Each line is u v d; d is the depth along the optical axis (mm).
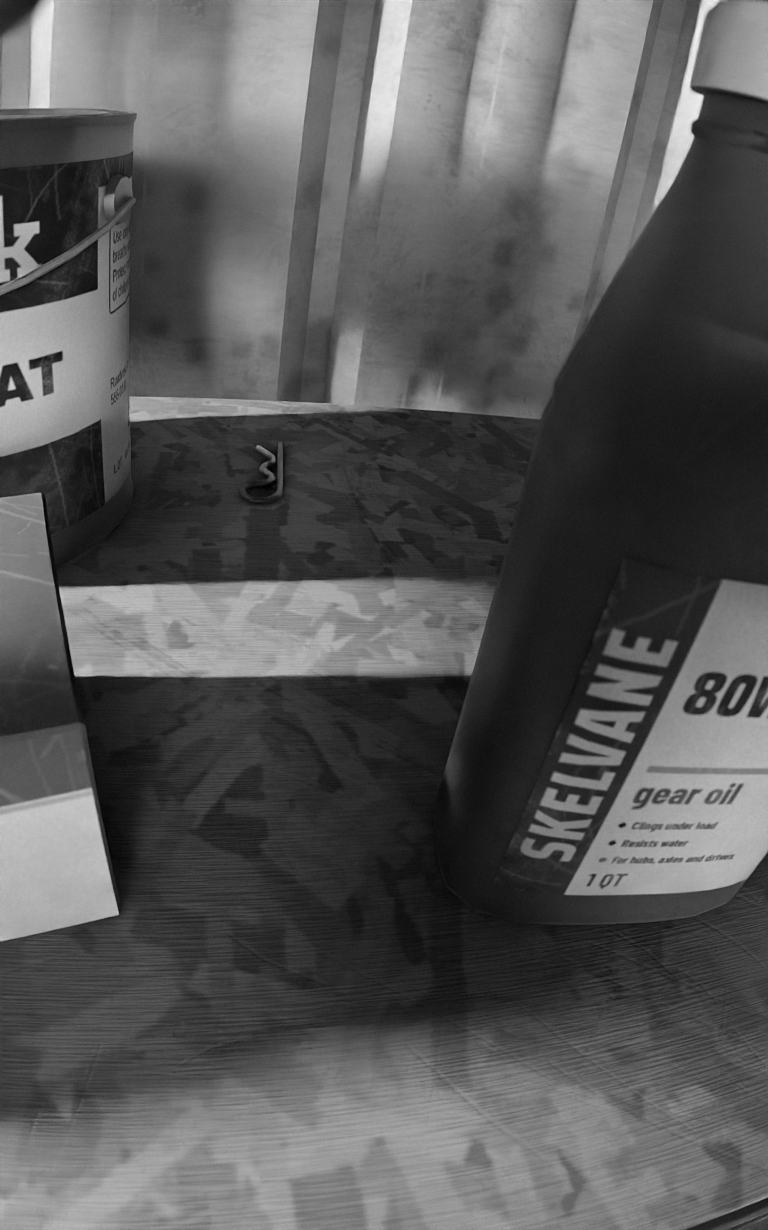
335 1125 165
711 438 128
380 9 562
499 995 201
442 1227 147
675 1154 165
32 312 260
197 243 642
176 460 426
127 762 249
